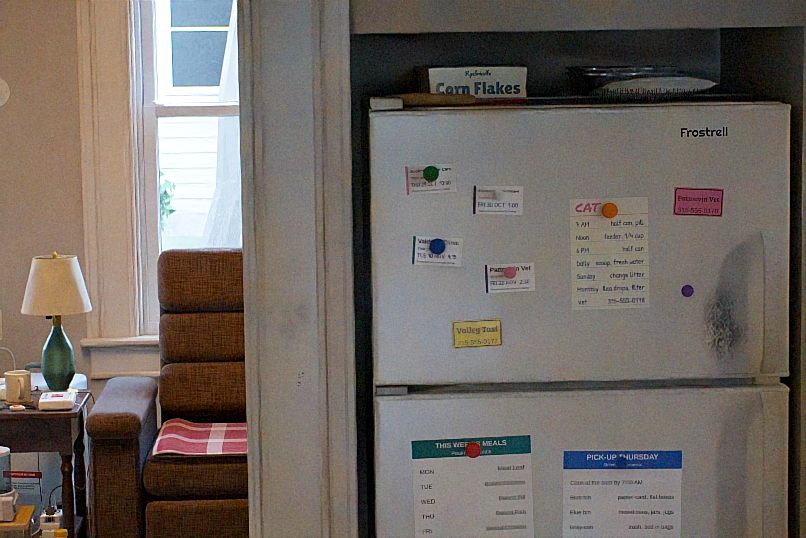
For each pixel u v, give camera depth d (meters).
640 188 3.720
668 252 3.736
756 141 3.719
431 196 3.707
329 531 3.802
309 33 3.700
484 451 3.763
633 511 3.787
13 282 7.699
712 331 3.756
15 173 7.653
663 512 3.790
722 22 3.744
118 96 7.619
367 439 4.392
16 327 7.718
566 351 3.749
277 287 3.751
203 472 6.511
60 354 6.947
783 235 3.741
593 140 3.707
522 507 3.778
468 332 3.736
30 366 7.504
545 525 3.784
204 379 7.088
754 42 4.174
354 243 4.547
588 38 4.516
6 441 6.722
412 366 3.741
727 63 4.451
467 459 3.764
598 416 3.765
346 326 3.753
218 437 6.748
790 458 3.925
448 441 3.759
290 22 3.697
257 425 3.780
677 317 3.750
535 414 3.760
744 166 3.723
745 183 3.727
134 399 6.691
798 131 3.807
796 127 3.822
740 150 3.720
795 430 3.879
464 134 3.696
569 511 3.783
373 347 3.743
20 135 7.637
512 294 3.733
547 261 3.729
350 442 3.779
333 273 3.739
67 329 7.727
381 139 3.691
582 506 3.782
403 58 4.505
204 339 7.113
